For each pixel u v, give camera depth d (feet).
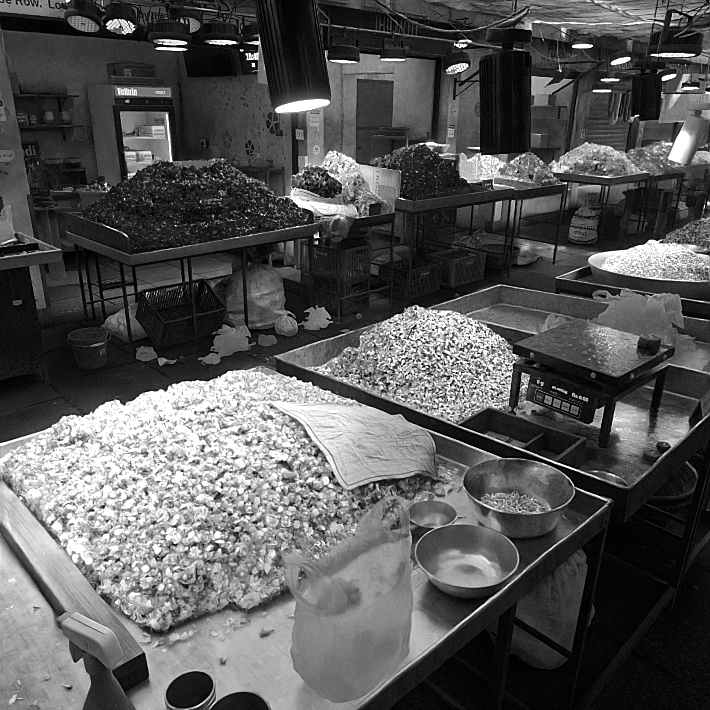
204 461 4.592
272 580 3.894
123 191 14.388
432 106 25.850
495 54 5.769
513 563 3.844
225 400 5.280
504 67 5.770
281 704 3.111
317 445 4.783
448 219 27.380
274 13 3.626
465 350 6.917
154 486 4.384
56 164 22.236
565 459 5.227
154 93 22.529
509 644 4.452
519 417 5.888
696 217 24.714
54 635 3.627
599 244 26.735
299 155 21.285
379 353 7.020
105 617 3.503
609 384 5.611
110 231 13.525
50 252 12.483
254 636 3.557
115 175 22.928
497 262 22.969
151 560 3.810
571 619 6.429
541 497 4.653
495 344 7.312
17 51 21.079
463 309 10.095
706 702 6.448
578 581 6.457
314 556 4.077
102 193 15.578
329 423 5.088
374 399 6.373
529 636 6.547
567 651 5.472
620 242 27.122
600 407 6.140
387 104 31.367
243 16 15.224
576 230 27.775
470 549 4.139
